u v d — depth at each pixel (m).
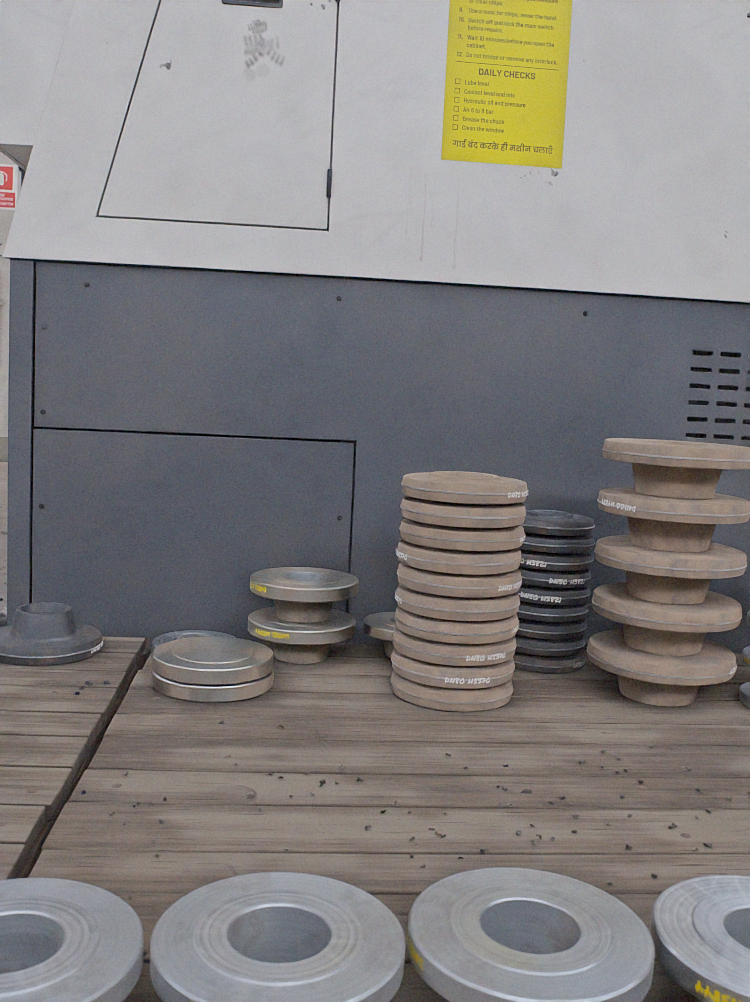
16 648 1.554
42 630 1.595
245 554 1.815
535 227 1.779
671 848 1.031
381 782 1.172
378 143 1.737
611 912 0.768
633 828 1.076
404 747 1.291
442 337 1.801
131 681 1.620
